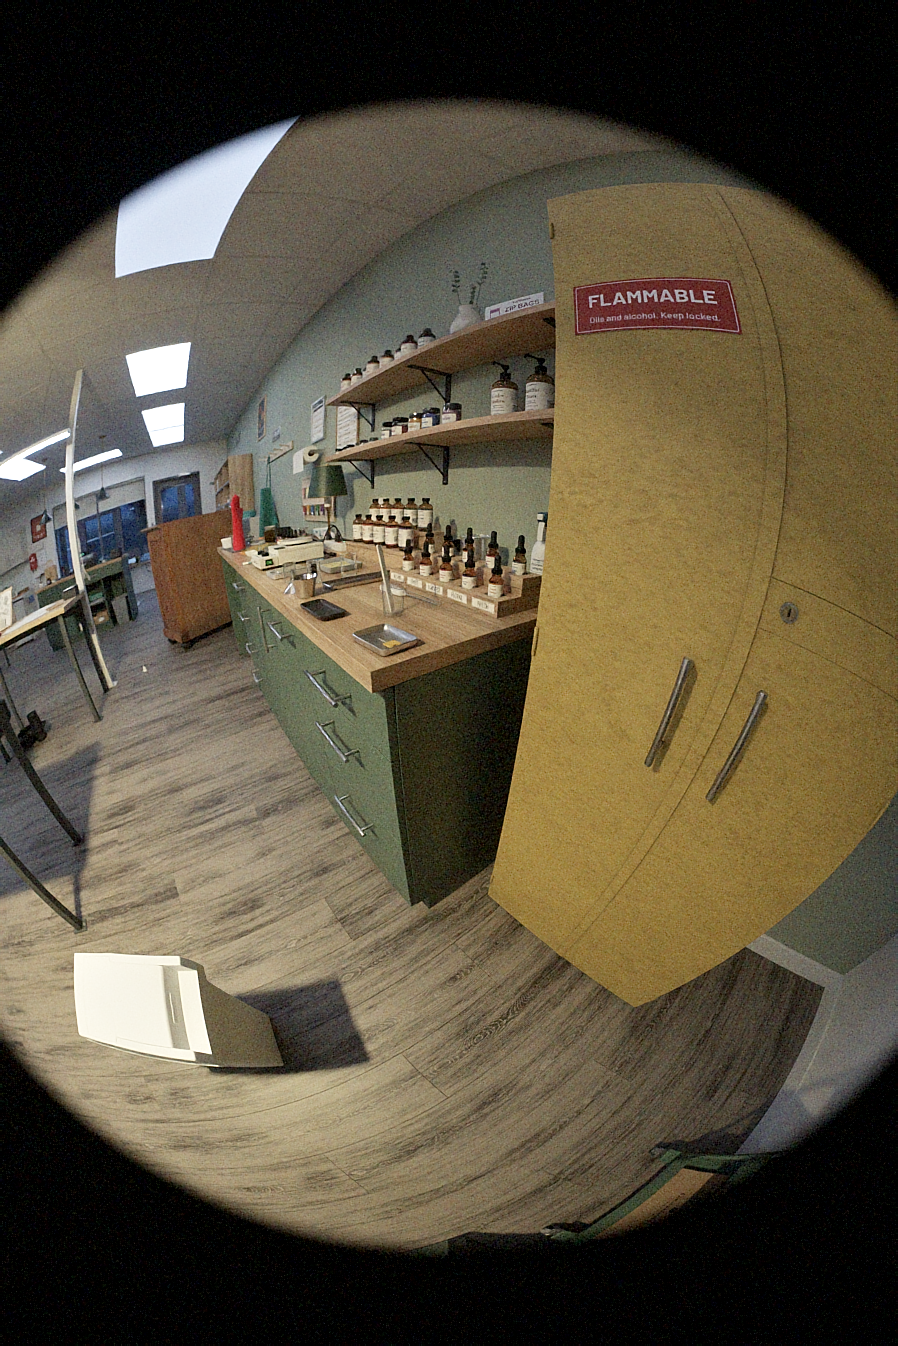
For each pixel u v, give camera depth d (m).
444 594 0.808
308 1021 0.591
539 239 0.455
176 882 0.886
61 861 0.706
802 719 0.278
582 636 0.504
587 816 0.596
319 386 1.697
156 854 0.960
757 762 0.335
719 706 0.364
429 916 0.956
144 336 0.855
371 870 1.097
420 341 0.826
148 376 1.450
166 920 0.738
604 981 0.680
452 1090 0.447
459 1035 0.607
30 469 1.461
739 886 0.369
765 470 0.234
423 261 0.766
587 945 0.697
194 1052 0.203
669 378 0.264
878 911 0.274
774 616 0.284
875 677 0.188
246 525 3.138
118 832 0.979
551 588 0.519
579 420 0.380
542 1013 0.658
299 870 1.058
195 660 2.457
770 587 0.279
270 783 1.416
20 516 2.237
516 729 0.849
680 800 0.440
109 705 1.789
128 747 1.462
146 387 1.632
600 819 0.573
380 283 0.981
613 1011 0.627
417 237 0.691
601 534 0.426
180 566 2.350
